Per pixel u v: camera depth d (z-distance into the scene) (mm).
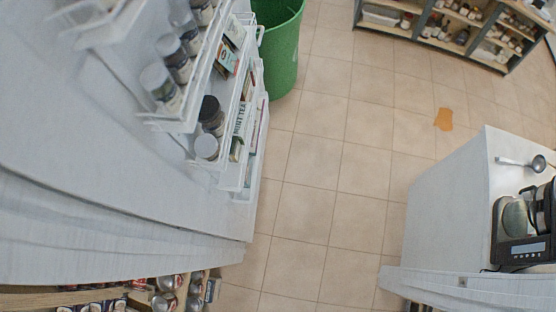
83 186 281
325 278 1653
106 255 388
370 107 2002
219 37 494
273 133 1947
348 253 1697
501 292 530
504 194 866
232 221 1138
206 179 788
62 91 222
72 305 552
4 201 174
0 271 158
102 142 314
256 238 1735
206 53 483
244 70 740
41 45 171
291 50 1583
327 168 1865
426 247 1343
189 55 459
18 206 198
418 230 1503
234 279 1657
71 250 299
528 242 599
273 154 1900
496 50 2002
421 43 2192
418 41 2181
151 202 469
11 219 179
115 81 325
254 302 1613
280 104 2016
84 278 332
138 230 491
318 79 2080
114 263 413
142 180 432
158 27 407
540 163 867
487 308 566
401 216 1759
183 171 627
